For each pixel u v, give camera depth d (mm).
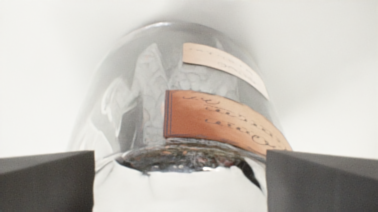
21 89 207
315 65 205
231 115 132
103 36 201
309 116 212
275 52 204
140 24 200
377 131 214
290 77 207
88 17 199
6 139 214
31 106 209
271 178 111
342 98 210
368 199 69
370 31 202
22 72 205
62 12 198
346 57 205
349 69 206
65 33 201
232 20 200
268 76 207
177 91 139
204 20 200
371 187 68
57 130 213
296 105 210
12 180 77
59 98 209
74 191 103
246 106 141
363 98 210
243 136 124
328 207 82
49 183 90
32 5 197
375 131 214
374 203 67
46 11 198
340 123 213
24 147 215
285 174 102
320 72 206
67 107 210
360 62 205
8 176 76
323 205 84
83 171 107
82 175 107
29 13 198
